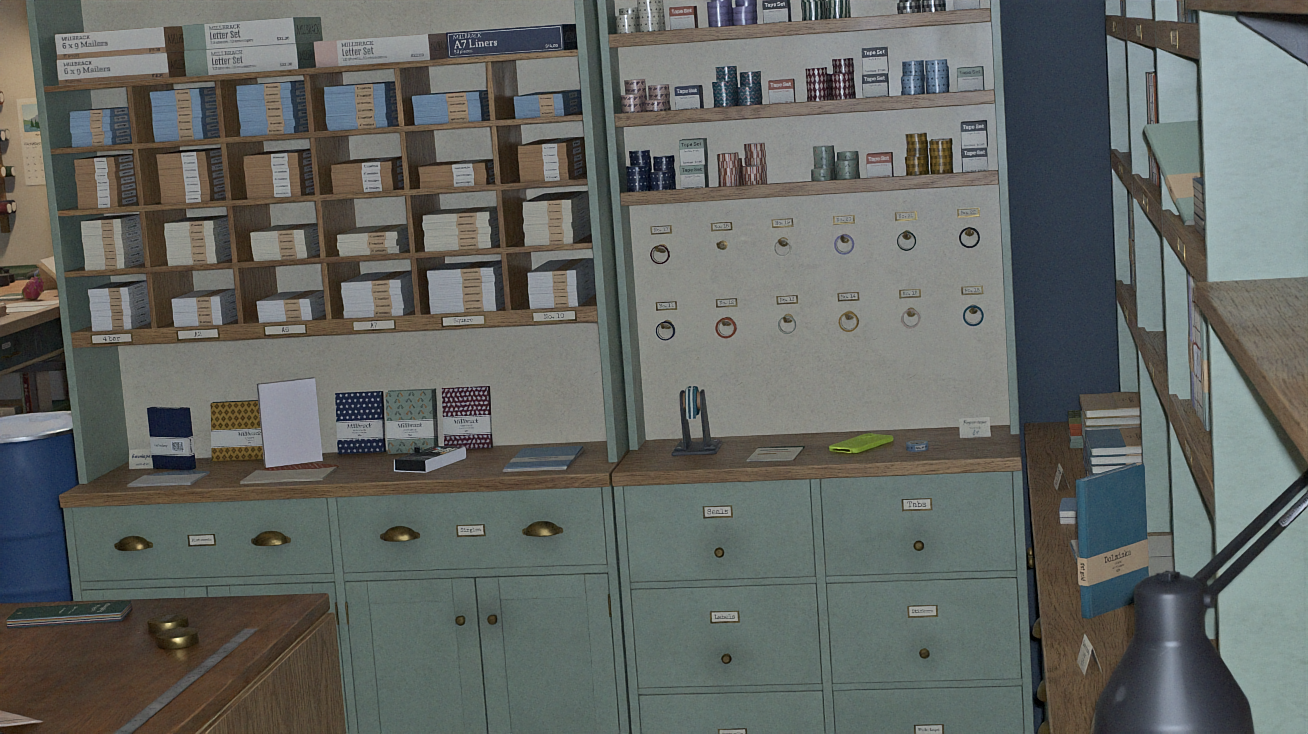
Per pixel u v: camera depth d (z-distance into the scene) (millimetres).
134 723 3065
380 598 4806
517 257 4853
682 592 4705
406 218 5025
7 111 11081
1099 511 3325
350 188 4777
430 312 4824
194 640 3460
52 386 11279
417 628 4811
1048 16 4778
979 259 4846
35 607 3711
